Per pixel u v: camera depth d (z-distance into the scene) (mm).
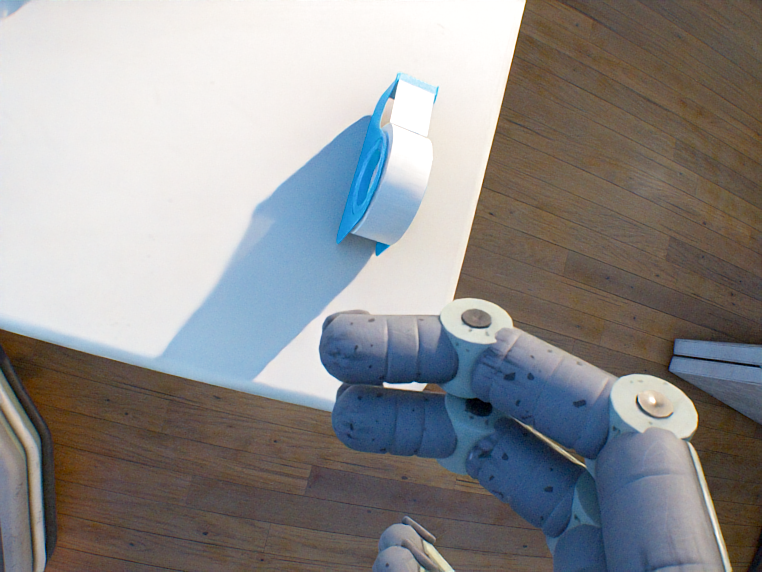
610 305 1170
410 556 129
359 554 991
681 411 93
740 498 1310
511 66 1101
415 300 237
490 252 1079
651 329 1207
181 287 208
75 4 195
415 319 111
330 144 226
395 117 205
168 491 889
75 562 837
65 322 194
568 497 102
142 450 878
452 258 243
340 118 228
